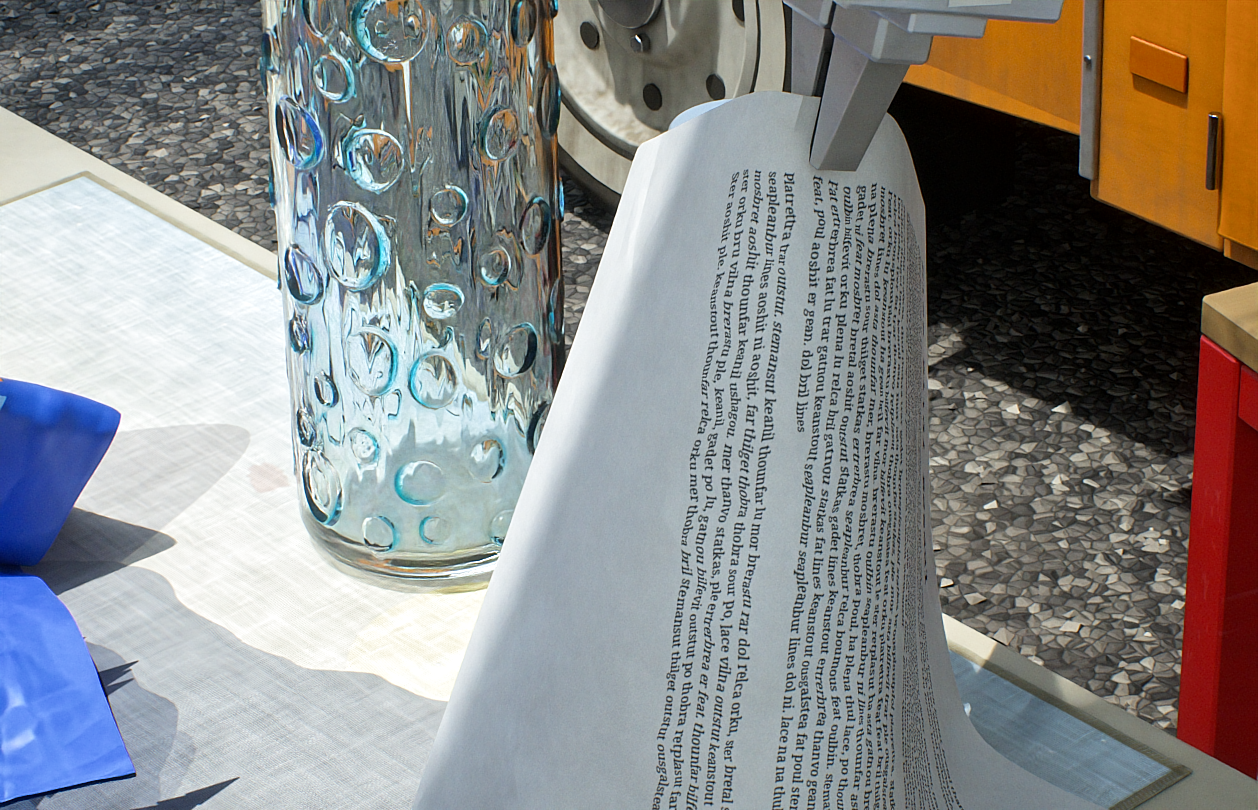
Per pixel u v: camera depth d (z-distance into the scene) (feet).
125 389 3.926
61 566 3.592
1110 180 8.984
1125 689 8.757
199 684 3.392
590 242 11.062
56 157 4.491
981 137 10.160
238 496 3.710
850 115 2.740
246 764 3.270
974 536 9.445
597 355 3.033
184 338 4.030
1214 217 8.742
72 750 3.268
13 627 3.381
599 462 2.929
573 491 2.972
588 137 10.975
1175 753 3.251
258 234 11.204
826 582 2.801
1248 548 4.456
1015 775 3.207
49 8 12.951
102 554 3.611
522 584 3.030
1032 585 9.210
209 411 3.875
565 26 11.024
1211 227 8.762
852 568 2.818
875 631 2.842
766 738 2.788
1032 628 9.023
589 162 10.998
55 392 3.497
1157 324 10.469
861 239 2.815
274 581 3.557
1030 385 10.163
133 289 4.144
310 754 3.283
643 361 2.892
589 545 2.908
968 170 10.171
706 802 2.797
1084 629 9.009
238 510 3.684
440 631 3.467
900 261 2.885
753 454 2.786
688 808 2.801
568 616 2.913
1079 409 10.033
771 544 2.785
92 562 3.597
